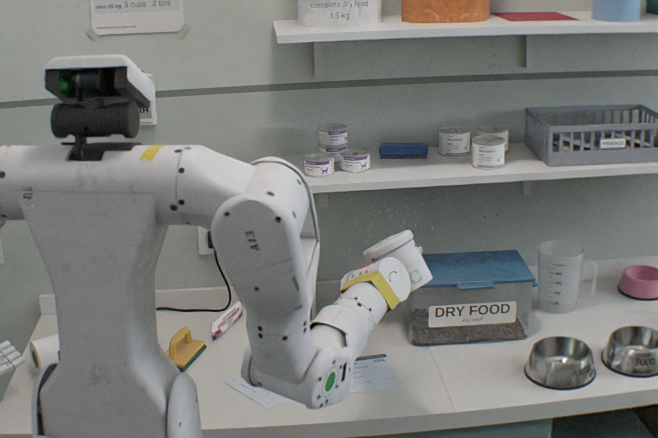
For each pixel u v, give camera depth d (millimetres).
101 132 1120
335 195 2077
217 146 2039
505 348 1842
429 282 1839
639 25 1719
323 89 2004
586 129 1809
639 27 1721
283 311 1112
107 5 1938
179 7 1943
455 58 1988
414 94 2010
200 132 2028
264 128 2028
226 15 1953
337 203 2083
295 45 1975
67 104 1139
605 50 1985
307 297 1098
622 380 1662
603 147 1820
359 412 1644
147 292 1176
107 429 1158
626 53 1988
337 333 1324
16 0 1933
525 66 1990
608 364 1715
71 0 1936
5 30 1952
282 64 1987
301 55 1982
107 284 1118
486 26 1723
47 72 1121
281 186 1090
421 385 1723
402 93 2009
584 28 1721
